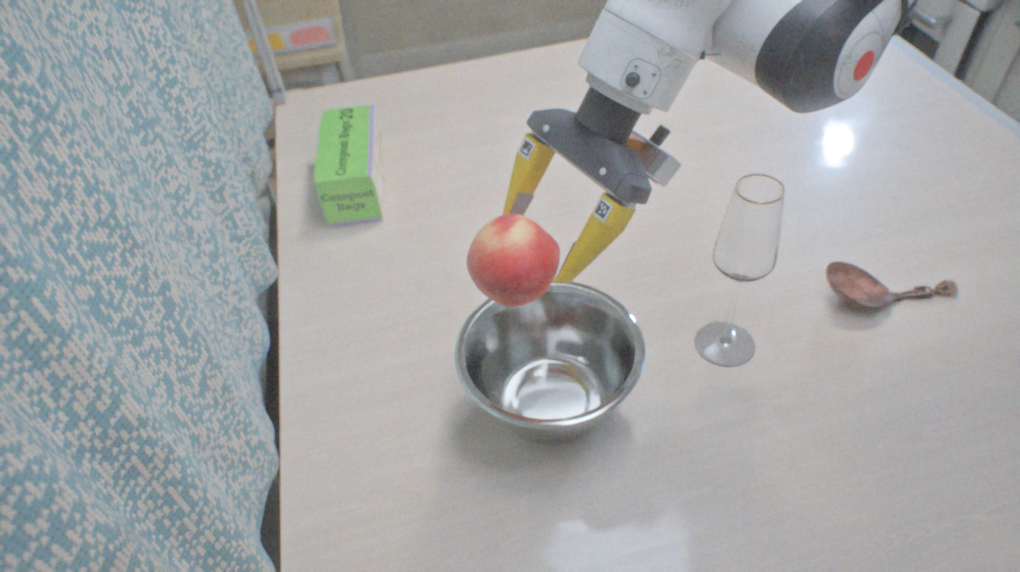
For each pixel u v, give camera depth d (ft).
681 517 2.294
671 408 2.582
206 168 2.692
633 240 3.225
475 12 10.194
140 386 1.684
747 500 2.320
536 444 2.515
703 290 2.979
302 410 2.692
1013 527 2.201
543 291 2.082
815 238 3.150
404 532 2.324
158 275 1.837
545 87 4.204
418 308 3.020
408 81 4.359
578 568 2.203
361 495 2.427
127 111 2.019
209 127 2.676
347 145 3.421
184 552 1.811
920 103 3.813
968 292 2.871
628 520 2.299
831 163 3.510
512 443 2.525
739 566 2.174
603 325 2.583
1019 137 3.564
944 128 3.644
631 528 2.279
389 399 2.698
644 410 2.584
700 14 1.782
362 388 2.743
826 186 3.391
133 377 1.656
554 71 4.324
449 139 3.897
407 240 3.334
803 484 2.346
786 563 2.171
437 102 4.170
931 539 2.191
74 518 1.227
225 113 3.311
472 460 2.489
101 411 1.471
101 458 1.491
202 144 2.647
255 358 2.817
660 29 1.772
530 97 4.139
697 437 2.493
